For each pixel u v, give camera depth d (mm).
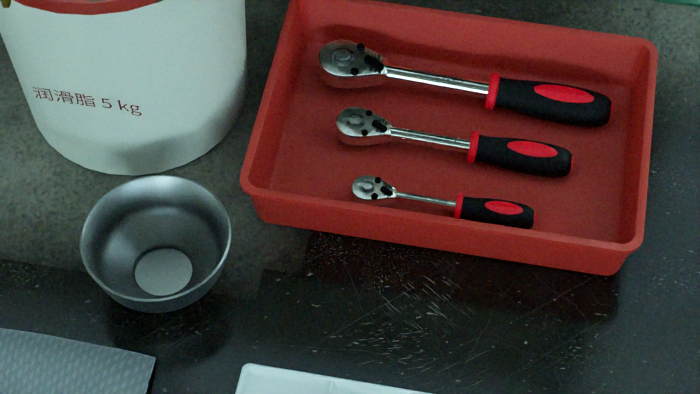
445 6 1247
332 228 1093
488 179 1133
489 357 1044
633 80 1175
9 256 1092
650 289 1079
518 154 1118
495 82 1149
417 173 1136
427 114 1172
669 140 1162
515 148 1119
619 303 1072
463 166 1141
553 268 1090
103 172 1135
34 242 1100
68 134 1101
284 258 1093
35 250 1096
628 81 1179
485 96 1158
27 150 1151
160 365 1038
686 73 1204
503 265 1091
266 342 1050
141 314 1063
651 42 1224
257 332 1055
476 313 1066
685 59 1213
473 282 1082
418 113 1172
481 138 1126
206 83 1074
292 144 1152
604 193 1126
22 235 1104
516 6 1248
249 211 1118
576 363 1042
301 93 1184
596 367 1040
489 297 1074
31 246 1098
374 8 1168
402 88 1187
